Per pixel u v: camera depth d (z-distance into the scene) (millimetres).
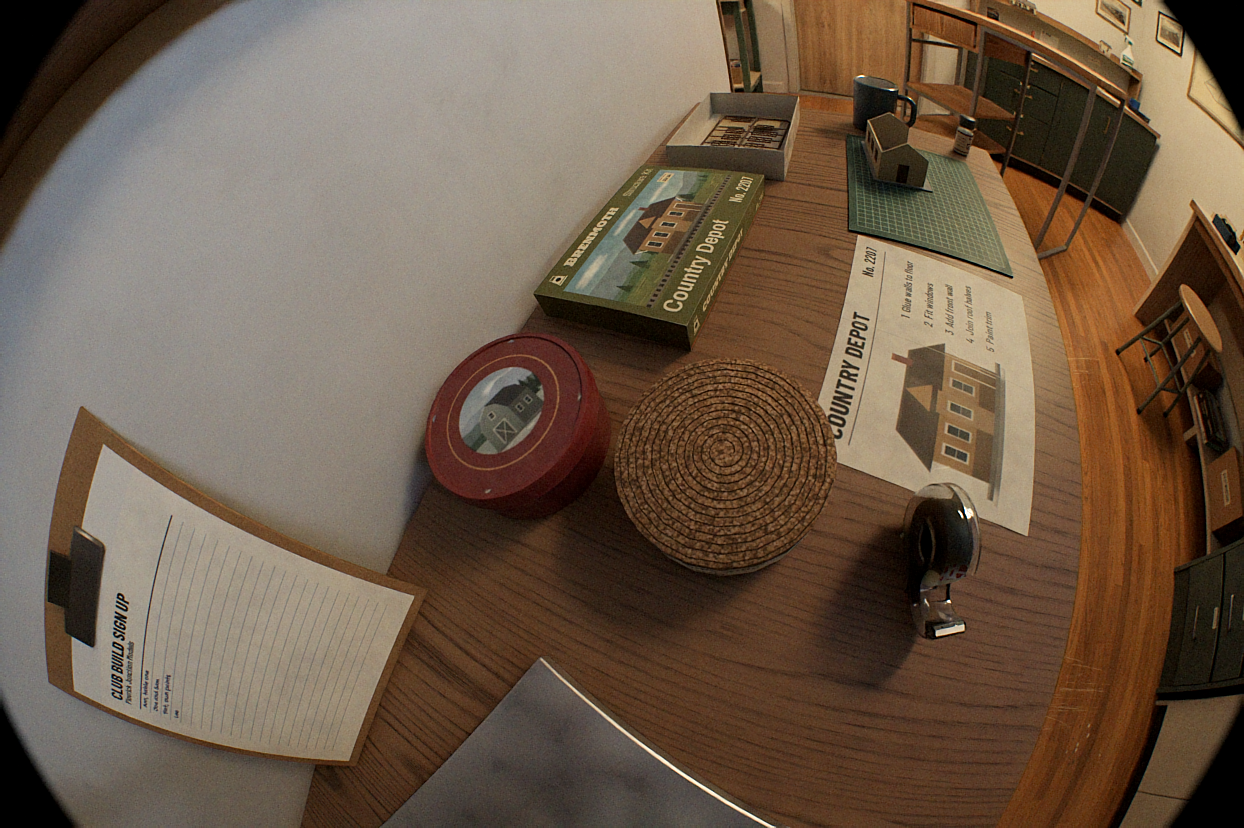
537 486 261
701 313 341
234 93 102
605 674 243
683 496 230
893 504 243
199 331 148
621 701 231
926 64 1381
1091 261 930
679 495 231
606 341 380
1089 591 523
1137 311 700
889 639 202
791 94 2157
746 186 394
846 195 403
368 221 240
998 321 274
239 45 82
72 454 65
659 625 252
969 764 130
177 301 127
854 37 1559
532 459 268
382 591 267
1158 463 500
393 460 330
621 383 352
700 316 341
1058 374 229
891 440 264
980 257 308
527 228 401
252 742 149
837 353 309
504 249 382
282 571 198
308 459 248
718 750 199
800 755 182
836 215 389
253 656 170
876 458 262
